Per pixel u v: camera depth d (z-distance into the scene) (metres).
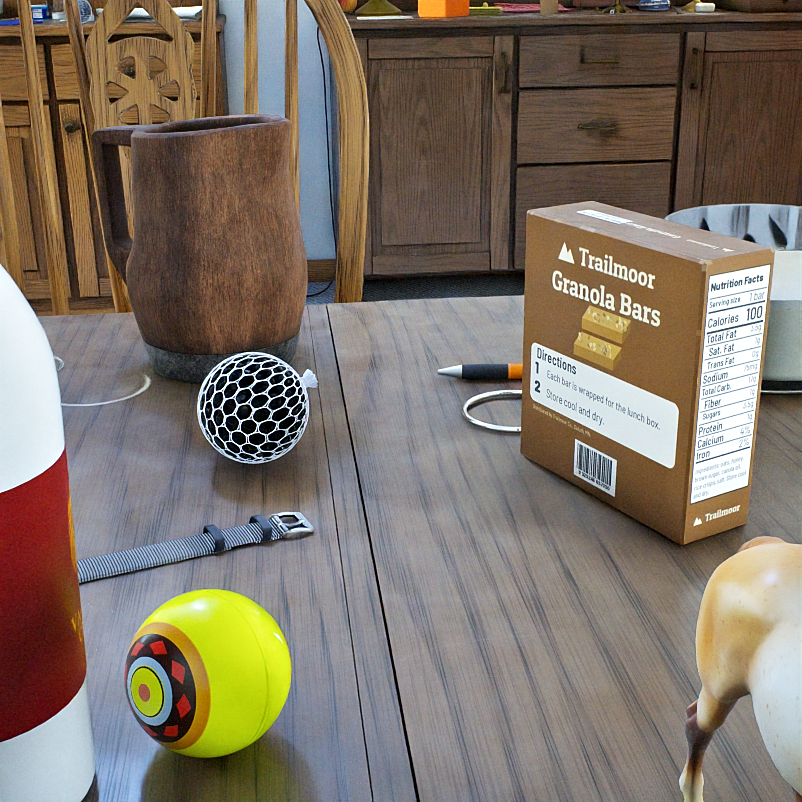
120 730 0.468
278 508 0.651
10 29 3.115
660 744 0.455
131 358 0.894
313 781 0.438
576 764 0.444
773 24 3.356
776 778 0.436
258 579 0.578
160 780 0.439
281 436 0.694
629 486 0.628
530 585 0.569
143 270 0.816
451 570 0.584
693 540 0.605
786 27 3.363
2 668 0.379
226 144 0.780
